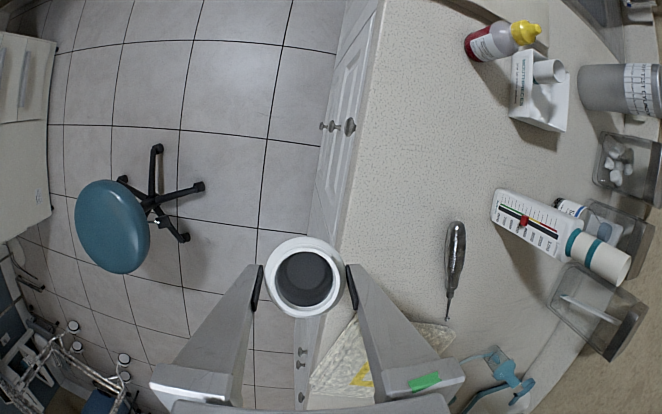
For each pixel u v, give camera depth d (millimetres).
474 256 343
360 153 280
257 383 1574
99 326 1299
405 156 287
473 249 339
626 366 234
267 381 1576
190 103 1030
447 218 318
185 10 888
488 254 346
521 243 352
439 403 56
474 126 287
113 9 792
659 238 238
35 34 662
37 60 628
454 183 305
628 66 178
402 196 301
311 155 1175
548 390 411
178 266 1245
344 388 371
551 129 278
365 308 112
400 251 322
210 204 1177
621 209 340
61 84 841
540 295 405
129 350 1384
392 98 267
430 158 292
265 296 1357
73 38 776
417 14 240
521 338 440
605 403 241
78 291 1202
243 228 1232
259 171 1165
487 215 326
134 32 868
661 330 179
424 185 300
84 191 633
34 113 732
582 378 339
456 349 404
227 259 1268
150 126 1027
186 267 1252
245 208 1205
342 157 529
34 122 758
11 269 1024
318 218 800
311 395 391
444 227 321
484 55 230
